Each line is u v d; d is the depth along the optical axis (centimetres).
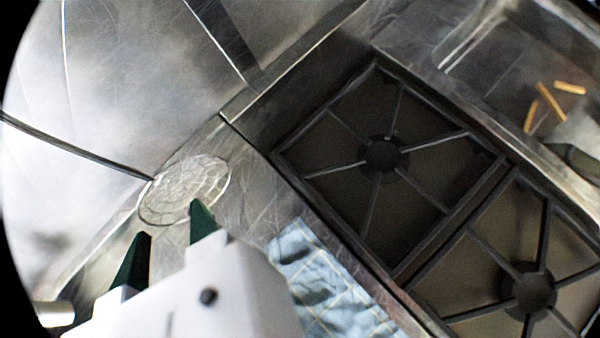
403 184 48.6
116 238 40.7
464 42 57.4
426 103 48.4
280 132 52.4
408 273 44.1
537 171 41.3
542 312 36.1
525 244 41.8
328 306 40.6
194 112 38.6
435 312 41.5
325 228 44.3
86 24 21.8
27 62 19.6
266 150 53.4
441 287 42.5
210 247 10.3
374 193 44.5
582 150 40.7
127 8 23.5
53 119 24.9
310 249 43.6
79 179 31.8
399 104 53.3
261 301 7.8
